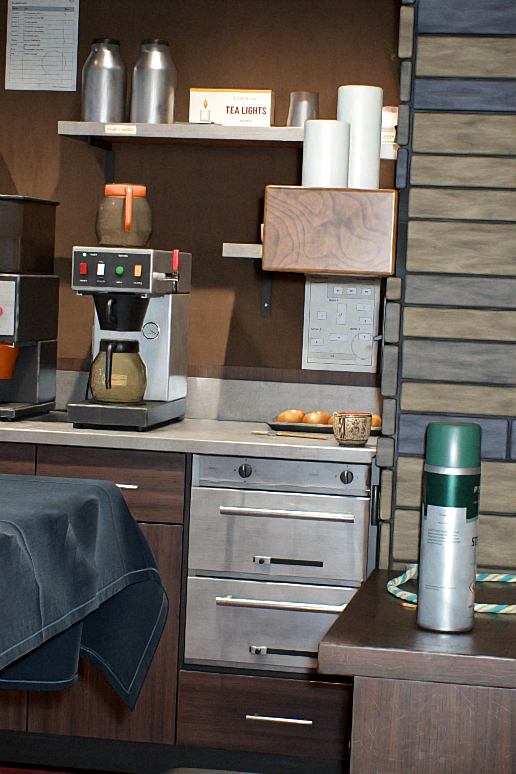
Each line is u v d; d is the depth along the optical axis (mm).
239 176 5079
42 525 1568
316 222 2468
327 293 5049
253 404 5092
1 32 5184
